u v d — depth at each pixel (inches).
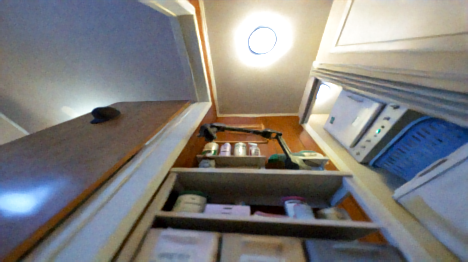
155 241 17.95
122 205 20.04
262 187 30.39
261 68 64.25
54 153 30.43
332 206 29.43
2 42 64.68
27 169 26.11
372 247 15.37
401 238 16.87
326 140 55.04
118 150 30.11
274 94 72.23
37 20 57.95
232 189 31.99
